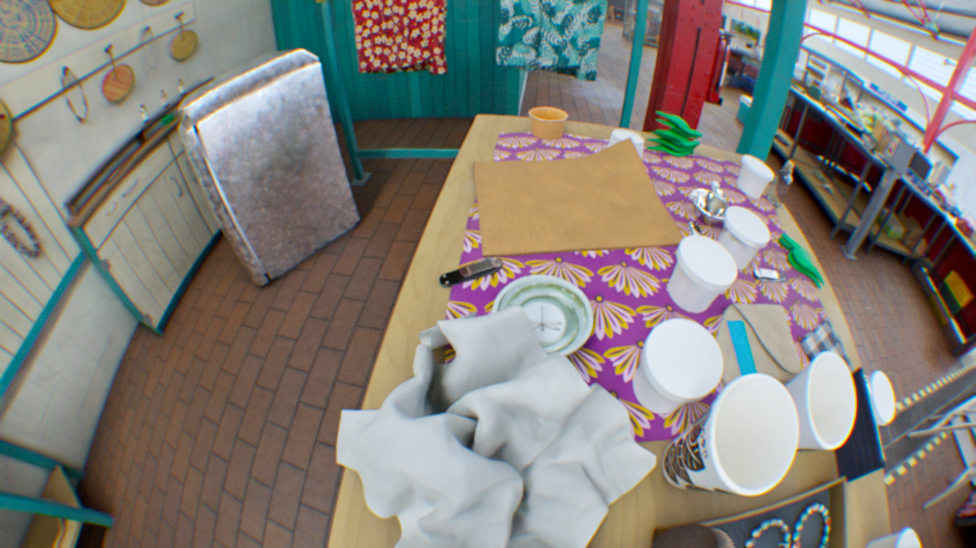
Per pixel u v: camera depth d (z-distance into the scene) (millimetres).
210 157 860
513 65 1418
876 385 177
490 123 665
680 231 431
